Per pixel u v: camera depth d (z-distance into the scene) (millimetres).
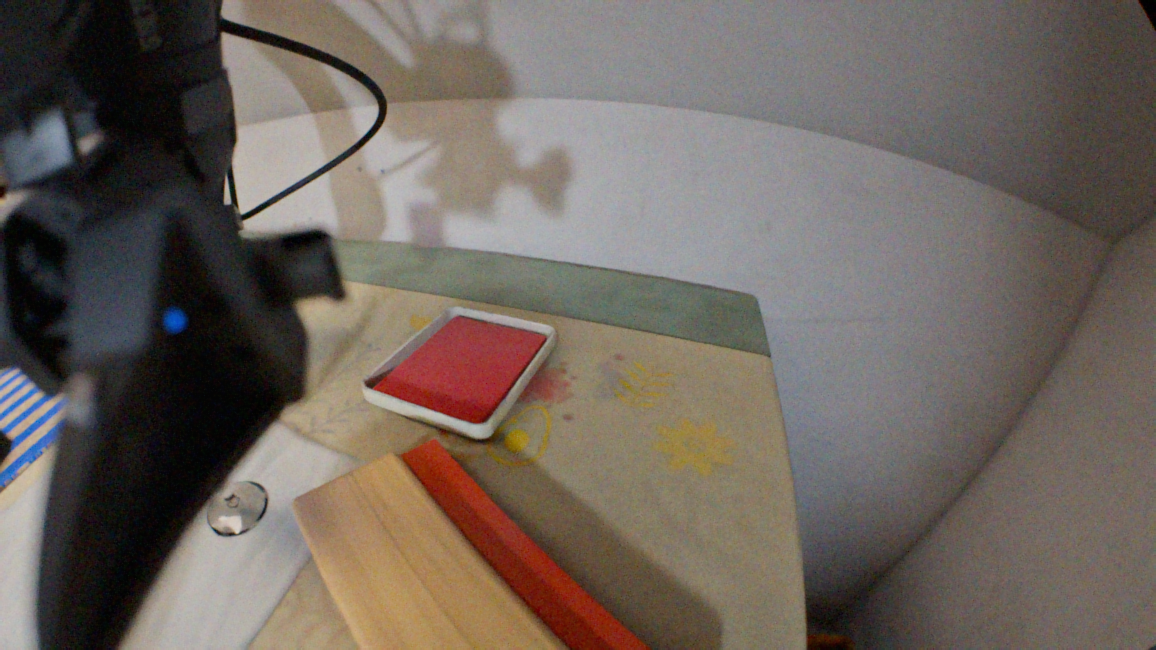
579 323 445
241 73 506
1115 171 200
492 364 362
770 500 255
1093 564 236
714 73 385
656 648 180
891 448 585
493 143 546
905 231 421
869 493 648
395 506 223
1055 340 380
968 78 247
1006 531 428
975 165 330
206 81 105
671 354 400
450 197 612
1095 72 144
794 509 249
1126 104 138
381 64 476
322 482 261
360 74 248
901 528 664
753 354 403
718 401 342
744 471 278
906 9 224
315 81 520
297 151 647
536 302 491
